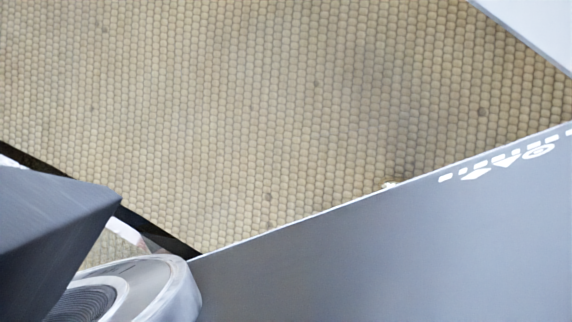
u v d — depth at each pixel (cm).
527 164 8.9
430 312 6.3
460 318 6.0
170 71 108.7
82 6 112.5
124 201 113.7
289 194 104.7
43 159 117.8
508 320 5.7
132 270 9.9
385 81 98.4
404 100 97.9
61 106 115.7
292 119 103.3
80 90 114.2
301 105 102.7
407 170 98.8
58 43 114.6
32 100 117.4
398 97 98.1
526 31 25.4
